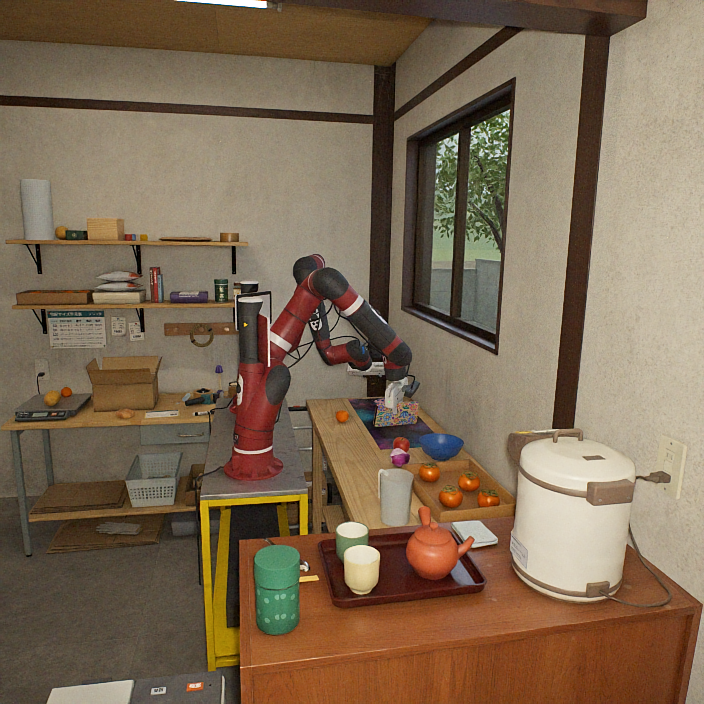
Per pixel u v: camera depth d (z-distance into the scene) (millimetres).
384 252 3393
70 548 2927
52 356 3139
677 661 1057
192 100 3024
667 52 1135
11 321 3061
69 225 3025
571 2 1151
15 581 2653
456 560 1084
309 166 3213
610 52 1311
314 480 2905
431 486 1881
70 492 3094
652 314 1201
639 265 1237
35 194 2801
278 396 1915
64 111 2912
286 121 3141
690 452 1104
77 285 3093
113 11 2433
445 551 1068
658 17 1155
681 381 1124
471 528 1272
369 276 3409
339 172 3253
